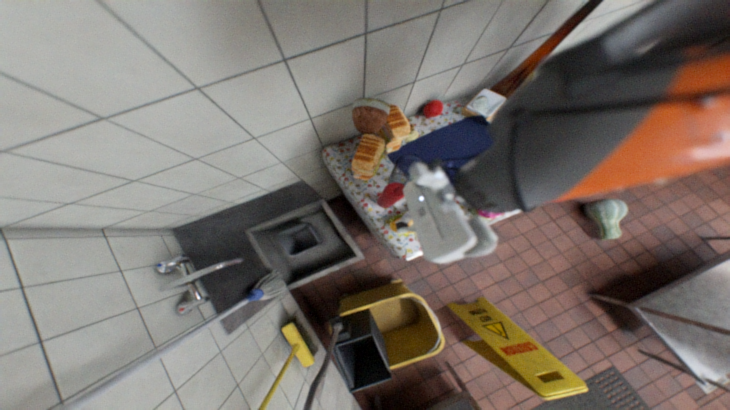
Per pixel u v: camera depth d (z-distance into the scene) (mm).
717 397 1240
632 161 130
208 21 217
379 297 1057
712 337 1074
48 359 348
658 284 1378
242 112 354
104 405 368
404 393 1237
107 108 261
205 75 270
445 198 237
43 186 338
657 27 121
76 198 396
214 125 357
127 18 192
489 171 189
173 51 230
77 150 300
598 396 1233
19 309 353
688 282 1132
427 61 417
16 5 161
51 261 424
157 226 673
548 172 158
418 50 378
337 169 582
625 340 1302
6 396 297
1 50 180
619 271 1392
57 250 443
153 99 273
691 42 93
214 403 521
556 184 161
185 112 311
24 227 417
